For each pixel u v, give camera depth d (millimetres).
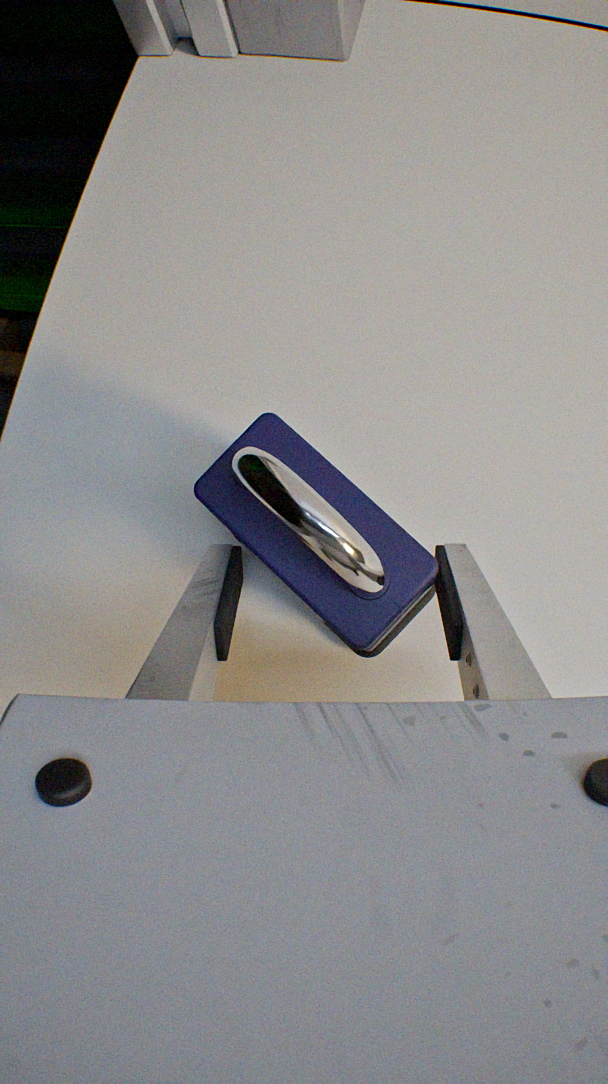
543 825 70
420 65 227
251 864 67
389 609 148
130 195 231
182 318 220
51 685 206
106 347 222
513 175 216
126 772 78
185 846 69
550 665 191
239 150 229
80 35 433
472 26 228
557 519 197
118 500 213
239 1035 51
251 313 218
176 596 206
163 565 208
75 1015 53
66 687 206
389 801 74
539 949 57
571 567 194
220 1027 52
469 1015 52
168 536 209
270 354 215
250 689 199
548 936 58
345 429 208
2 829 70
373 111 226
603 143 214
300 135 227
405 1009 53
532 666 126
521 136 218
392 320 212
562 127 217
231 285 220
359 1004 54
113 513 213
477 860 66
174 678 126
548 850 67
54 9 409
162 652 134
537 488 199
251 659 201
